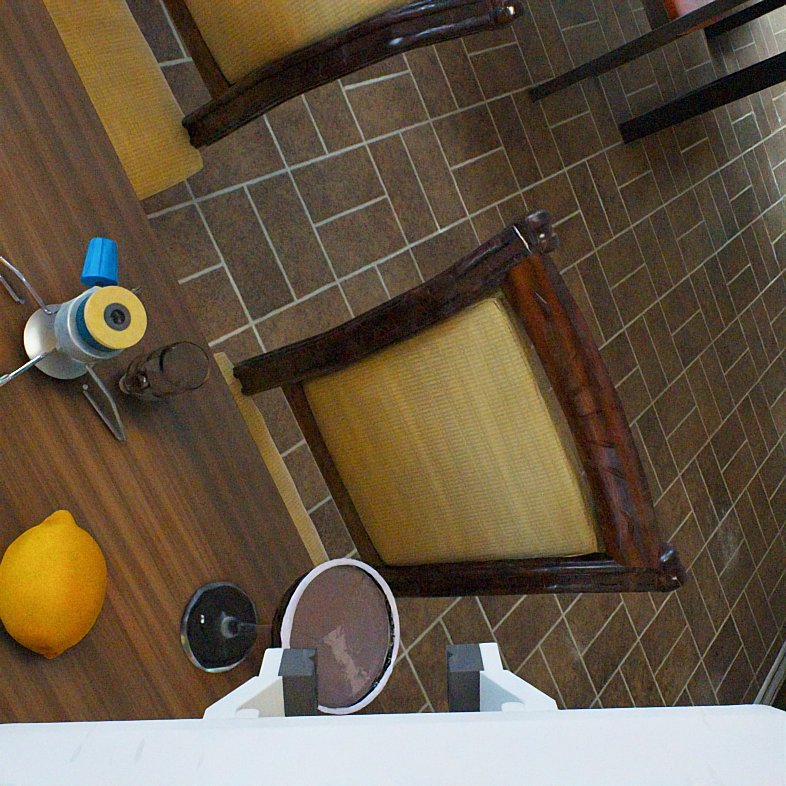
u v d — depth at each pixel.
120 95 1.103
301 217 1.924
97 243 0.654
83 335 0.621
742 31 3.841
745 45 3.842
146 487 0.746
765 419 3.427
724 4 2.204
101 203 0.755
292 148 1.935
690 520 2.909
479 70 2.458
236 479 0.809
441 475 1.064
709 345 3.188
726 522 3.082
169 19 1.758
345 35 0.996
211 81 1.129
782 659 3.221
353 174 2.054
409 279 2.135
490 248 0.931
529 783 0.181
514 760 0.188
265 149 1.882
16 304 0.691
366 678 0.675
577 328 0.939
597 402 0.961
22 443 0.679
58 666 0.674
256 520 0.817
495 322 0.962
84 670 0.687
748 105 3.767
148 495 0.746
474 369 0.988
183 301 0.797
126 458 0.737
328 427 1.118
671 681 2.687
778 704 3.155
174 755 0.193
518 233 0.923
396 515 1.119
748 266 3.525
